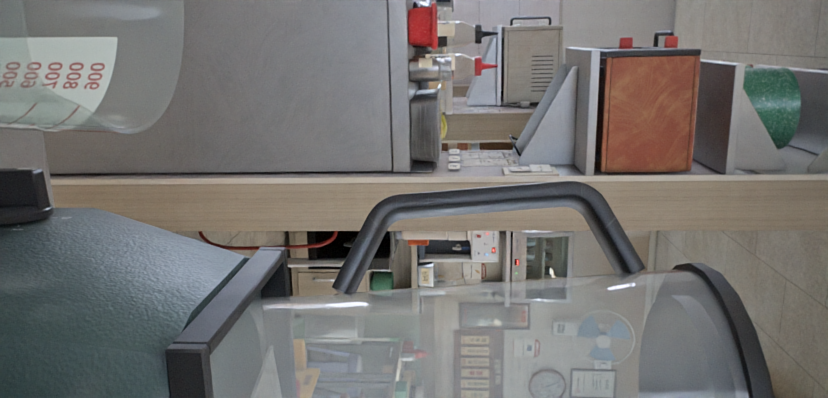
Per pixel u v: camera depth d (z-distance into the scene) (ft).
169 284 0.948
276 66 4.894
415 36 4.817
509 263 14.203
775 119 4.765
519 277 14.266
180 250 1.076
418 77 4.889
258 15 4.812
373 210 1.075
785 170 4.830
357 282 1.090
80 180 4.976
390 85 4.869
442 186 4.787
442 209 1.092
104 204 5.024
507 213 4.799
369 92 4.888
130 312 0.856
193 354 0.795
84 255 0.987
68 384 0.793
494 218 4.816
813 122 5.408
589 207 1.060
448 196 1.072
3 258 0.926
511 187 1.068
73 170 5.219
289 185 4.874
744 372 0.800
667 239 14.065
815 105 5.377
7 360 0.784
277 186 4.883
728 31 10.874
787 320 8.969
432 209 1.089
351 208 4.881
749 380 0.786
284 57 4.873
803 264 8.549
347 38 4.804
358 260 1.055
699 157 5.137
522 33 9.408
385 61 4.824
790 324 8.888
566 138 5.130
